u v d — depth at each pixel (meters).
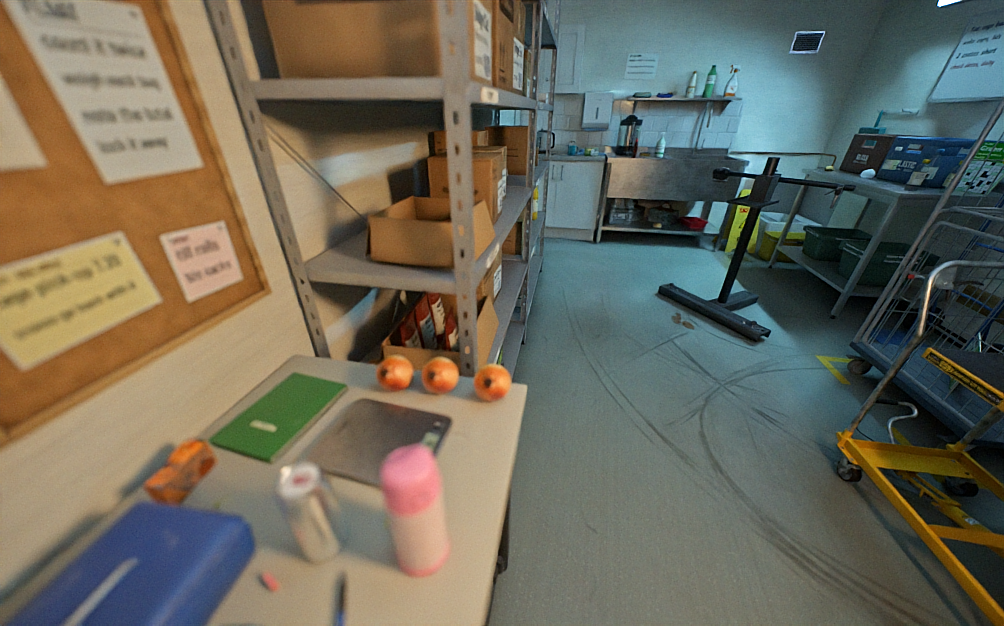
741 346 2.245
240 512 0.547
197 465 0.585
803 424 1.682
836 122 3.520
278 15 0.650
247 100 0.676
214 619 0.432
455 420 0.713
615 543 1.212
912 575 1.132
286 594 0.454
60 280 0.466
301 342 0.939
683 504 1.334
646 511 1.310
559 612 1.044
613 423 1.682
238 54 0.638
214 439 0.654
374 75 0.671
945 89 2.486
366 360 1.196
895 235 2.762
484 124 2.543
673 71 3.577
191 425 0.672
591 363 2.085
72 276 0.477
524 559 1.167
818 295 2.884
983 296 2.128
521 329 2.146
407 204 1.014
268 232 0.800
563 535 1.234
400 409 0.714
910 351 1.213
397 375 0.741
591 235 4.070
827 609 1.053
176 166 0.588
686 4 3.317
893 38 2.965
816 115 3.531
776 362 2.102
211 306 0.674
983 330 1.943
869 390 1.891
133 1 0.512
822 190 3.614
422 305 1.118
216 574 0.470
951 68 2.460
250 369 0.790
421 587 0.462
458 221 0.713
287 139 0.825
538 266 3.031
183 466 0.560
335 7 0.629
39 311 0.450
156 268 0.576
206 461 0.601
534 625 1.017
